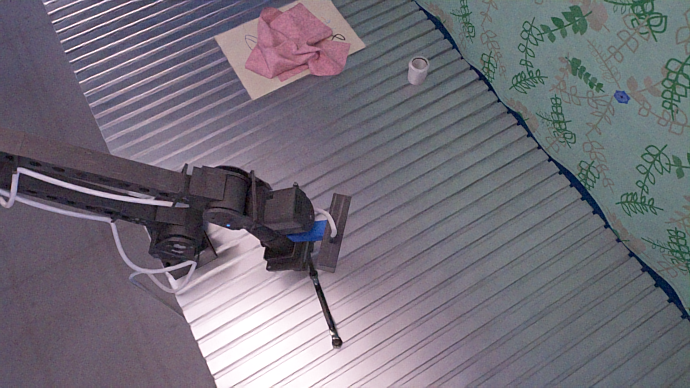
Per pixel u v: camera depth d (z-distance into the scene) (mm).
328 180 1073
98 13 1267
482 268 993
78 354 1684
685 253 897
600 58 849
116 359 1678
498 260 1000
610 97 877
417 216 1052
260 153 1100
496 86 1155
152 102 1155
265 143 1110
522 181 1072
